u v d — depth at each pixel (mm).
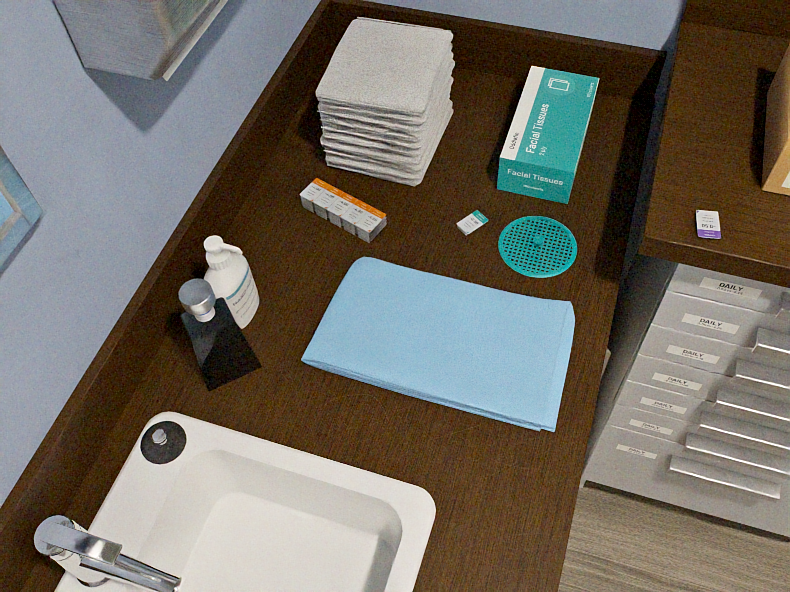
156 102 937
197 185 1087
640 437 1389
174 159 1010
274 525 1037
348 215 1147
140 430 985
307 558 1010
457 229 1159
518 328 1030
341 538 1023
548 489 919
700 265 934
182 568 999
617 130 1270
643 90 1287
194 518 1005
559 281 1096
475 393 973
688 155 999
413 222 1170
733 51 1118
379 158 1174
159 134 961
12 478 840
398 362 1005
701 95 1065
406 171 1194
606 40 1254
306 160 1256
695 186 967
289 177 1235
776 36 1132
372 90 1099
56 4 721
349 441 965
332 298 1081
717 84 1077
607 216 1163
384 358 1009
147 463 949
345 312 1055
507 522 898
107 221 898
